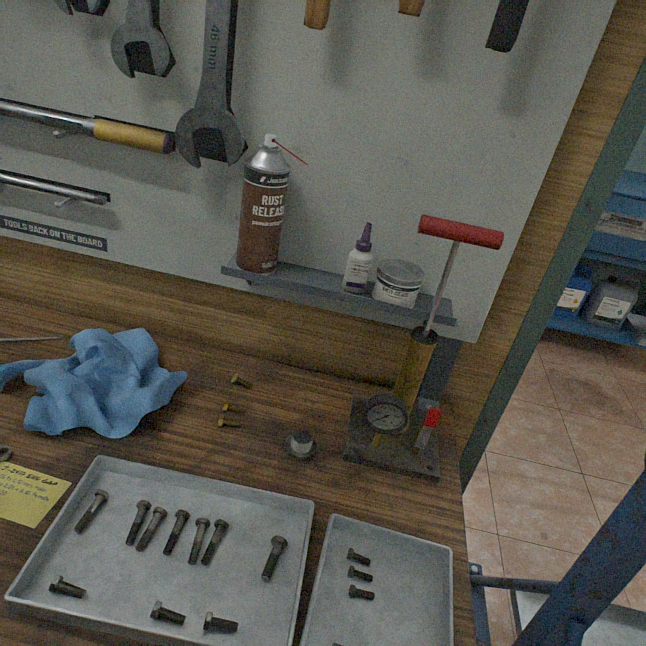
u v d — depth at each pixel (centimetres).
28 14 72.9
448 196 76.4
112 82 75.9
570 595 96.3
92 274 98.0
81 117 79.3
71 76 76.4
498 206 76.0
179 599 59.1
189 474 70.7
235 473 75.7
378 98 71.1
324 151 76.0
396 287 77.0
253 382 93.5
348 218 80.7
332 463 80.4
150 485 71.3
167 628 56.3
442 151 73.3
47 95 78.4
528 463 208.6
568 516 188.8
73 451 74.3
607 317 276.0
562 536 180.8
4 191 88.2
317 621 59.6
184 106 75.9
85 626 55.0
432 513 75.5
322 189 79.0
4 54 76.3
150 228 87.3
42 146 82.8
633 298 268.0
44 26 73.4
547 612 102.9
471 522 179.4
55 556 60.9
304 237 83.6
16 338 91.7
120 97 76.8
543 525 183.5
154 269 91.3
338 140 74.9
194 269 90.0
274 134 75.9
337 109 72.7
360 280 79.4
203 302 97.1
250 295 94.7
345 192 78.7
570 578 97.6
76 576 59.4
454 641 60.5
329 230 82.2
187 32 70.8
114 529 65.0
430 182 75.8
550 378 263.3
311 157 76.8
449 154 73.4
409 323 88.6
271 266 80.5
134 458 75.0
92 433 77.6
